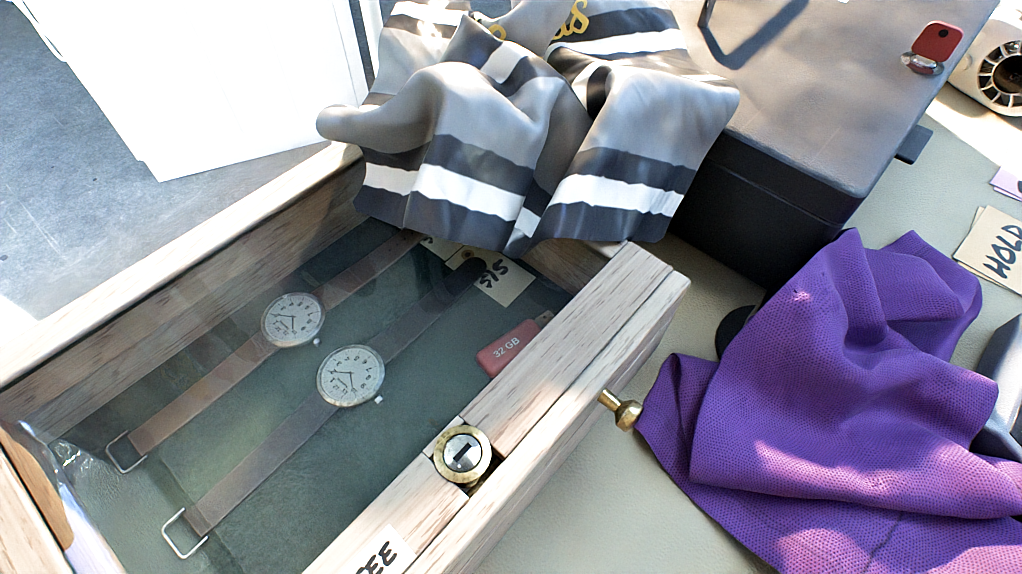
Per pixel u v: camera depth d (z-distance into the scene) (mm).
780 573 278
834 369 290
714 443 294
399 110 273
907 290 351
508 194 285
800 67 359
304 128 1503
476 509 222
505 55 291
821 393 301
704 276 389
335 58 1388
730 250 377
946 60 367
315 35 1323
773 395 312
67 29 1109
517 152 274
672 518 293
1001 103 506
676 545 285
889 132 321
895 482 267
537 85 278
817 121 326
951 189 447
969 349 358
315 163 340
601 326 275
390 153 303
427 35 391
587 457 311
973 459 270
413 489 227
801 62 362
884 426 303
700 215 376
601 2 354
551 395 252
